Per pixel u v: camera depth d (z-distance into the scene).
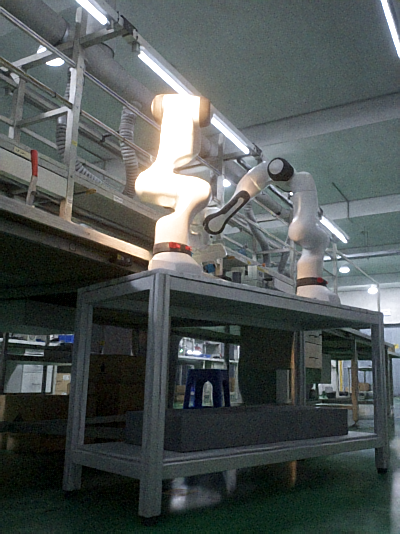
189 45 4.746
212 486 1.724
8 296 2.353
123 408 2.926
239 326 3.837
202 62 4.995
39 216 1.363
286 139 5.970
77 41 2.447
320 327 2.307
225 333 4.384
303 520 1.305
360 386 12.449
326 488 1.711
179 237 1.629
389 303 16.365
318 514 1.367
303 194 2.204
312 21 4.415
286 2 4.198
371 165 7.296
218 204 3.622
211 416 1.512
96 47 2.704
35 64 2.597
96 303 1.619
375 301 16.575
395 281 14.108
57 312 2.578
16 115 2.561
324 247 2.204
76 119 2.384
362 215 8.553
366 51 4.804
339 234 5.382
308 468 2.114
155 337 1.308
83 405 1.585
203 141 3.668
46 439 2.505
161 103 1.751
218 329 4.066
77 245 1.567
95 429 1.994
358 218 8.695
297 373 2.370
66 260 1.810
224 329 4.061
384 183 7.942
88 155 7.071
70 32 2.543
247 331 3.424
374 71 5.109
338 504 1.484
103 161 7.225
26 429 2.154
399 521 1.305
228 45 4.740
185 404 3.977
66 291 2.207
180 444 1.422
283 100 5.649
